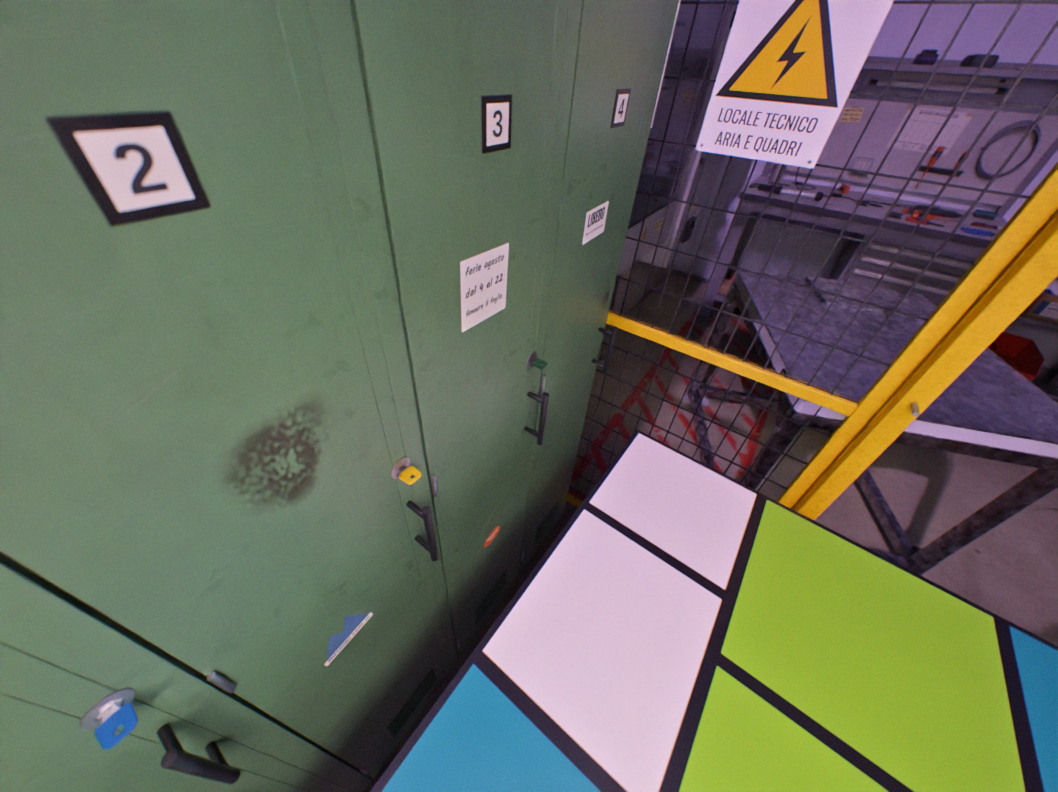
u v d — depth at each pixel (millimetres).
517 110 413
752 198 2440
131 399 242
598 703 548
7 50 160
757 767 506
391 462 486
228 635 385
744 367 893
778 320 1440
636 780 492
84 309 209
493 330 554
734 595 670
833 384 1161
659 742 520
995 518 1219
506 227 480
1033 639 640
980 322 605
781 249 3036
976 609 672
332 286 322
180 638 341
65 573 251
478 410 614
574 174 559
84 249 200
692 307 3135
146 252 220
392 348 407
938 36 2135
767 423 2151
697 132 1722
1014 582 1532
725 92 680
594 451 1936
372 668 685
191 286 243
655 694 559
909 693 575
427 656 899
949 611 667
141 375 241
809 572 707
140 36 187
